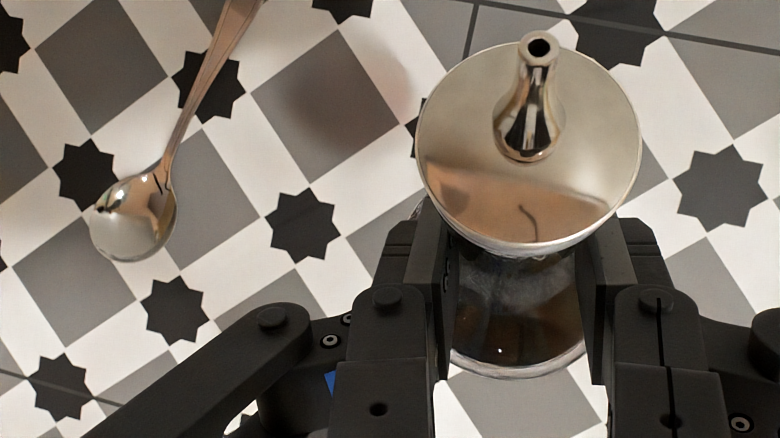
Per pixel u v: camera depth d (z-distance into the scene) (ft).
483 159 0.310
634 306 0.343
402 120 1.152
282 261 1.228
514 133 0.284
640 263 0.406
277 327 0.355
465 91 0.324
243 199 1.226
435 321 0.399
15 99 1.286
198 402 0.312
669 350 0.310
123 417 0.308
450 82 0.330
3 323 1.360
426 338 0.346
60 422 1.366
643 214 1.098
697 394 0.262
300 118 1.185
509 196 0.305
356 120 1.167
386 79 1.148
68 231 1.303
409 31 1.129
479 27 1.107
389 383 0.286
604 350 0.381
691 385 0.267
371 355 0.329
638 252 0.417
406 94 1.145
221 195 1.233
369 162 1.173
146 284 1.287
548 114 0.273
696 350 0.309
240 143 1.213
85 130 1.267
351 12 1.143
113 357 1.322
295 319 0.363
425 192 1.161
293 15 1.163
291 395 0.359
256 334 0.354
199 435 0.304
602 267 0.383
